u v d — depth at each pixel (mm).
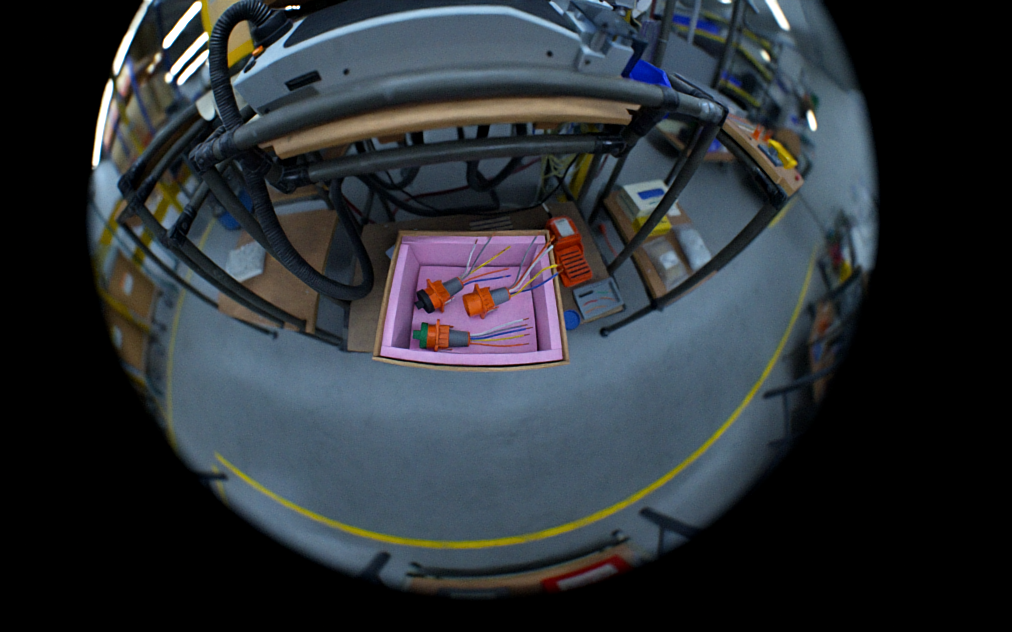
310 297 522
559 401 623
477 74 164
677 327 748
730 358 524
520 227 713
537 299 431
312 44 144
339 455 388
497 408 621
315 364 662
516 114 230
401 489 332
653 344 721
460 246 462
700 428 334
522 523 219
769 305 609
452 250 474
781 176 150
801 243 817
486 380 701
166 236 113
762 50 603
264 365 576
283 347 675
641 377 629
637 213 658
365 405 585
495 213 736
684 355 640
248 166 176
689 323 745
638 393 582
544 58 218
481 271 505
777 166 169
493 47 200
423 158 258
